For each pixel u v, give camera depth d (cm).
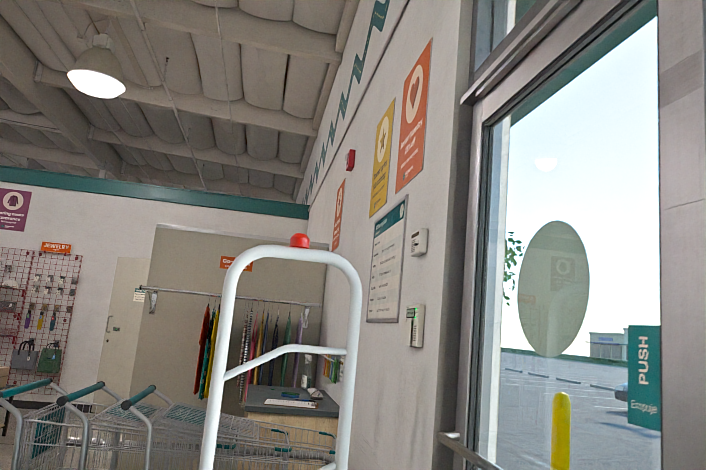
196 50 662.6
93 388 244.7
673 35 85.5
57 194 735.3
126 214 747.2
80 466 205.5
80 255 728.0
